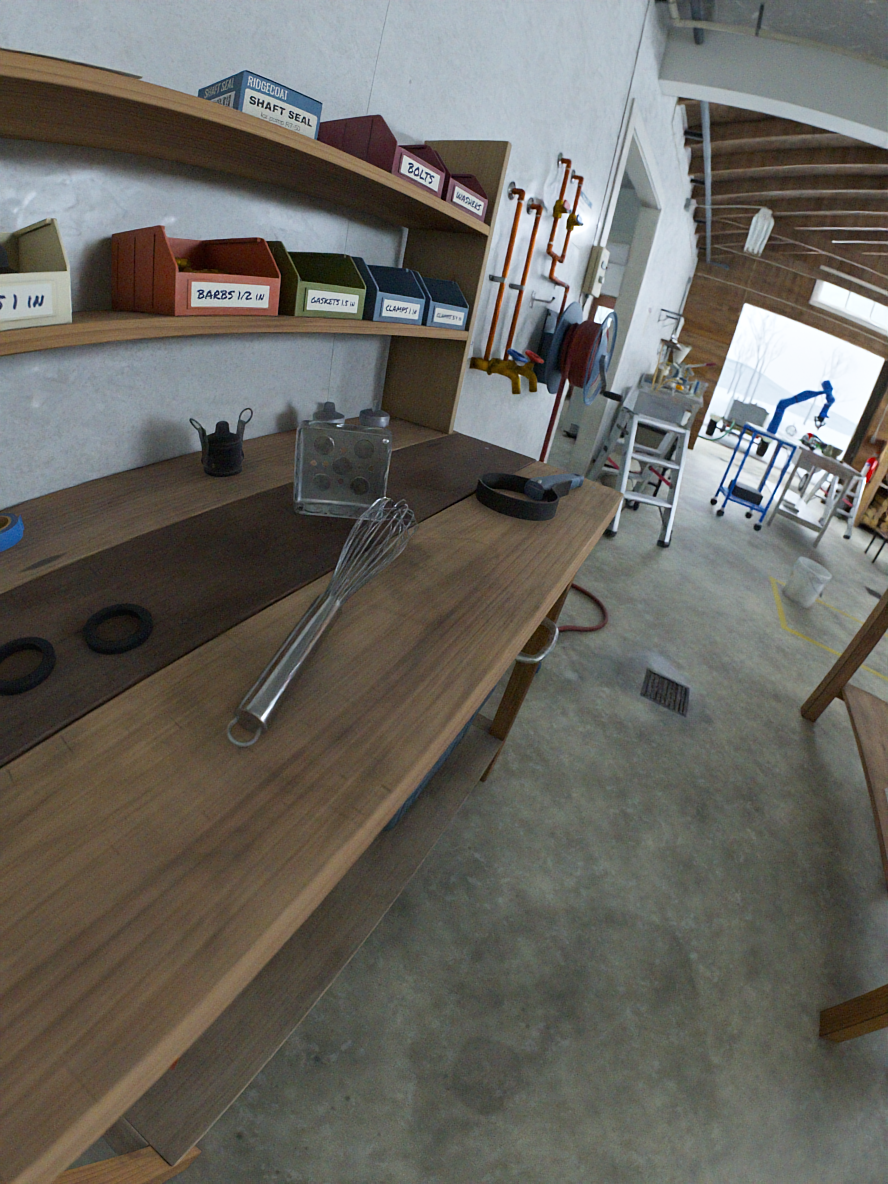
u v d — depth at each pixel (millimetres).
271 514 491
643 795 1258
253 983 569
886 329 4366
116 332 305
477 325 1153
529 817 1152
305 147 351
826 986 747
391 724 288
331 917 695
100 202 342
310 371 744
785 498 4266
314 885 195
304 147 350
